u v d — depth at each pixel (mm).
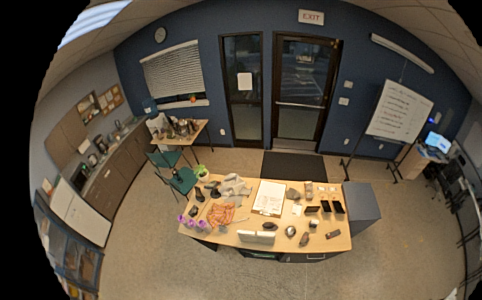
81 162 1055
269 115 2389
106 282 725
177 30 1294
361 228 1110
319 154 2904
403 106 1416
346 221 990
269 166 2647
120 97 1896
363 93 1857
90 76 880
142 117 2373
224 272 1429
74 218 635
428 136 1872
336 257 1551
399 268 1228
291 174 2525
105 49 852
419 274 1006
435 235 1371
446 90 1142
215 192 1128
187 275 1327
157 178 2383
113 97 1694
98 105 1250
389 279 1160
